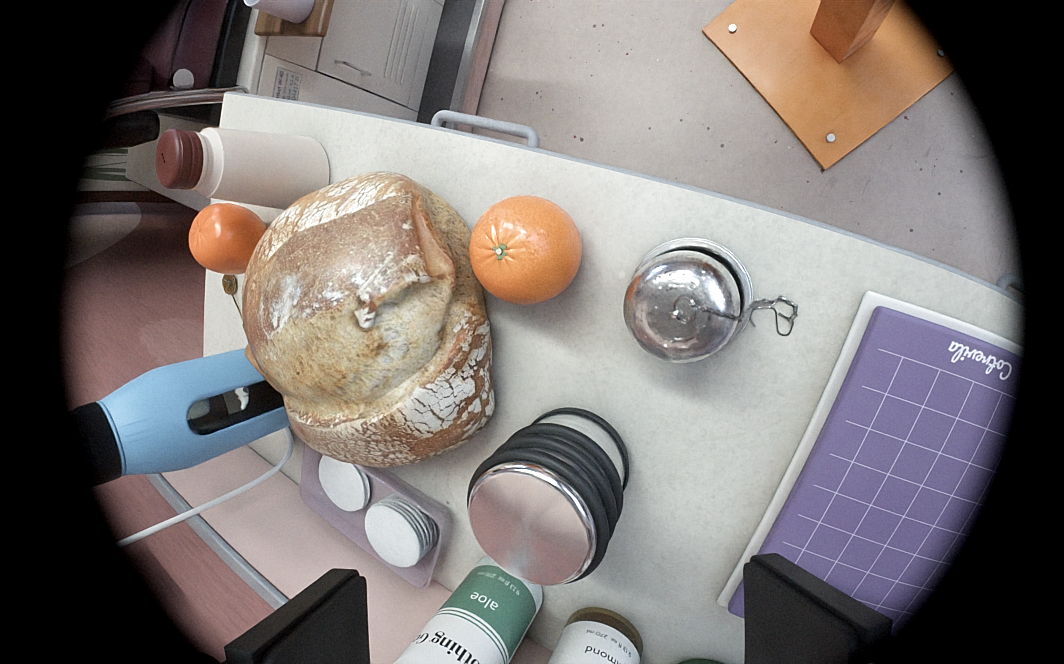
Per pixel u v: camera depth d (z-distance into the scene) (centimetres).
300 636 5.8
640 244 23.4
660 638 26.7
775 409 21.9
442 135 27.1
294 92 79.5
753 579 8.1
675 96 98.0
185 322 65.3
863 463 19.2
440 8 104.9
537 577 19.7
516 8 109.3
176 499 32.5
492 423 29.1
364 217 21.6
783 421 21.8
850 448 19.4
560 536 18.7
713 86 94.3
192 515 29.3
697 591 25.1
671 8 94.6
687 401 23.7
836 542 20.2
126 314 61.1
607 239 24.0
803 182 90.4
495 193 26.3
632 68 100.7
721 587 24.5
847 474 19.6
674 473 24.6
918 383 17.8
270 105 33.2
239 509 34.3
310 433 24.0
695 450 23.9
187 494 33.6
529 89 111.7
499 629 24.6
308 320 20.6
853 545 19.9
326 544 34.1
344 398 22.0
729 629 24.7
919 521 18.4
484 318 24.8
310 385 21.6
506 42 112.0
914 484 18.3
